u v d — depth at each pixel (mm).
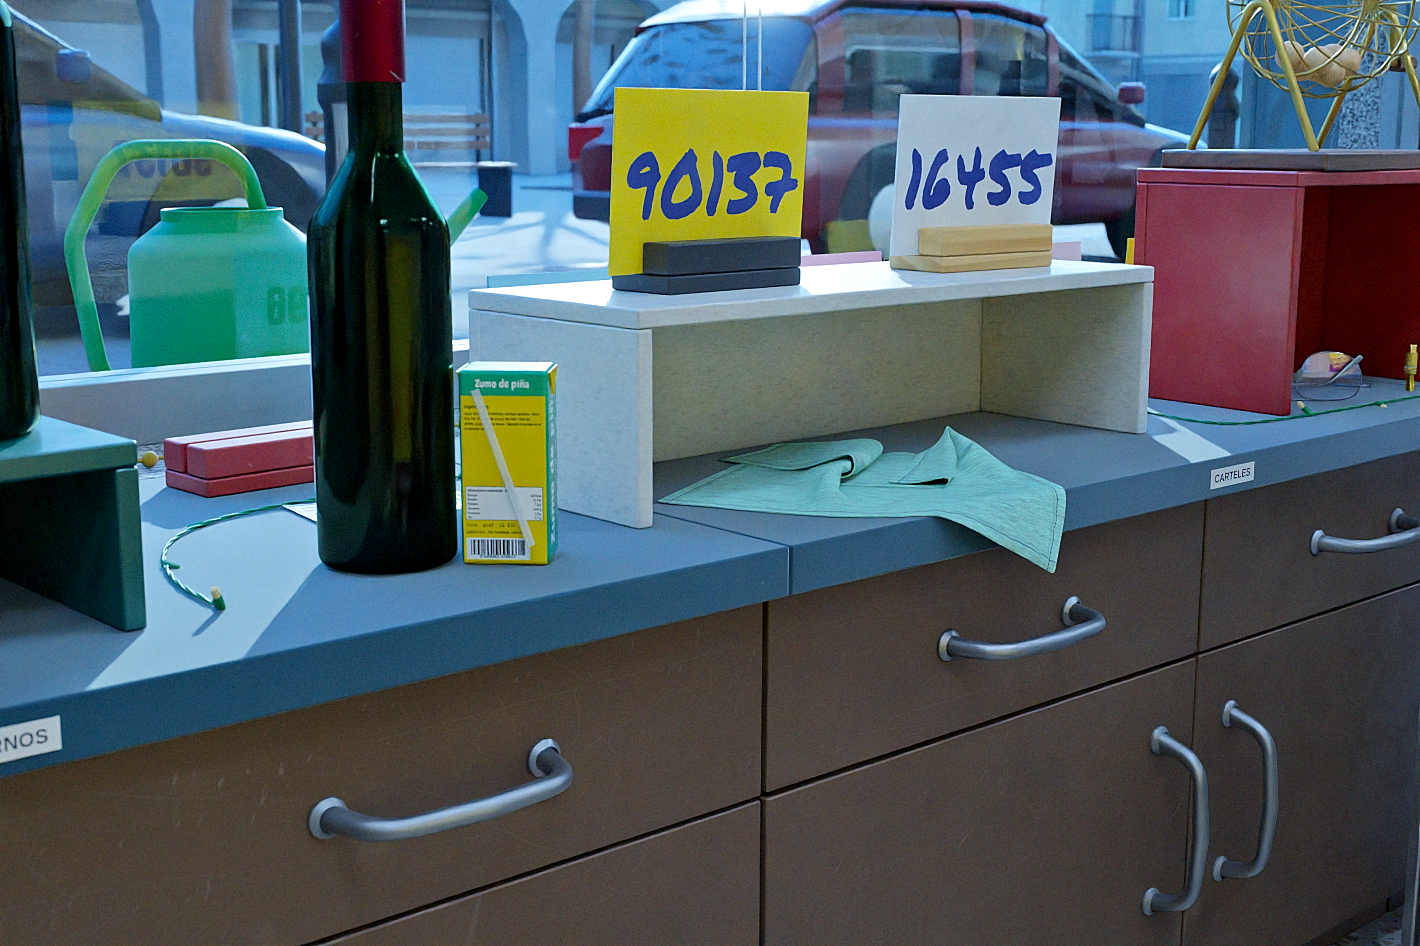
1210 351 1534
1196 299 1539
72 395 1289
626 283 1145
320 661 824
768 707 1054
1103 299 1403
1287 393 1485
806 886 1097
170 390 1338
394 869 892
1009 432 1405
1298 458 1373
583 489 1090
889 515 1094
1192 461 1284
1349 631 1505
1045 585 1215
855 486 1181
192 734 808
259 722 830
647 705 989
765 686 1052
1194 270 1537
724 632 1021
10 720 731
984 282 1242
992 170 1350
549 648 912
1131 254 1798
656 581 954
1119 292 1391
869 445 1256
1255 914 1467
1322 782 1511
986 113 1333
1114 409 1408
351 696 838
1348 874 1565
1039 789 1244
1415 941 1579
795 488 1174
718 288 1146
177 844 811
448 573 952
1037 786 1242
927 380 1458
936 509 1108
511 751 931
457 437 1372
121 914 797
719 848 1043
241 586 923
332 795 862
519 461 958
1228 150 1539
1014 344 1472
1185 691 1350
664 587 958
